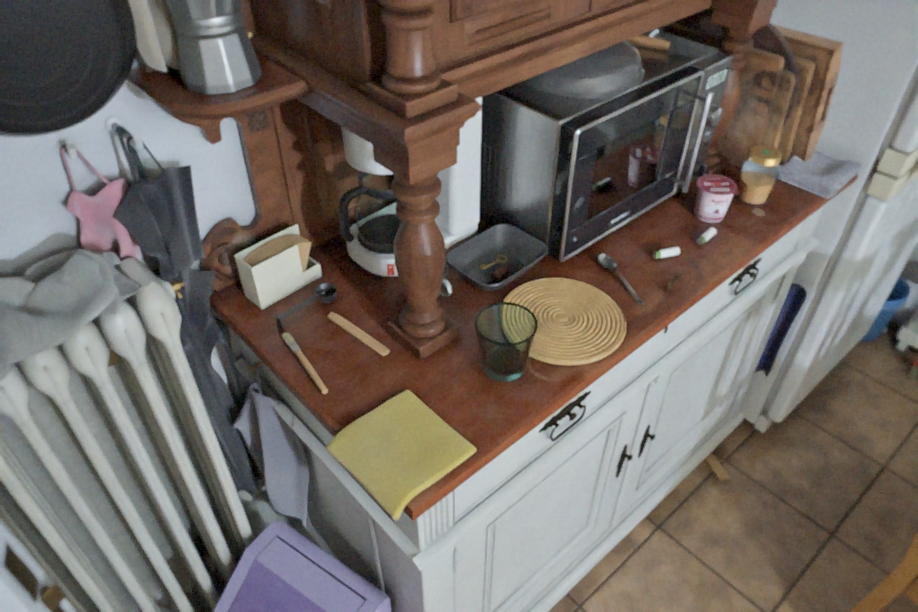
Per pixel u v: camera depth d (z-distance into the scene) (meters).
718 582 1.747
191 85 0.866
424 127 0.794
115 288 0.899
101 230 1.002
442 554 1.052
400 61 0.782
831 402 2.199
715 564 1.784
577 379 1.031
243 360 1.302
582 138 1.075
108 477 1.029
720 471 1.987
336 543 1.460
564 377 1.034
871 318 2.201
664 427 1.610
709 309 1.365
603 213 1.241
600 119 1.080
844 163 1.475
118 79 0.848
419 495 0.880
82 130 0.930
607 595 1.722
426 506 0.878
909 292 2.301
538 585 1.523
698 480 1.978
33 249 0.965
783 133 1.462
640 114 1.156
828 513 1.897
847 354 2.361
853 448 2.065
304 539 1.327
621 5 1.101
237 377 1.305
